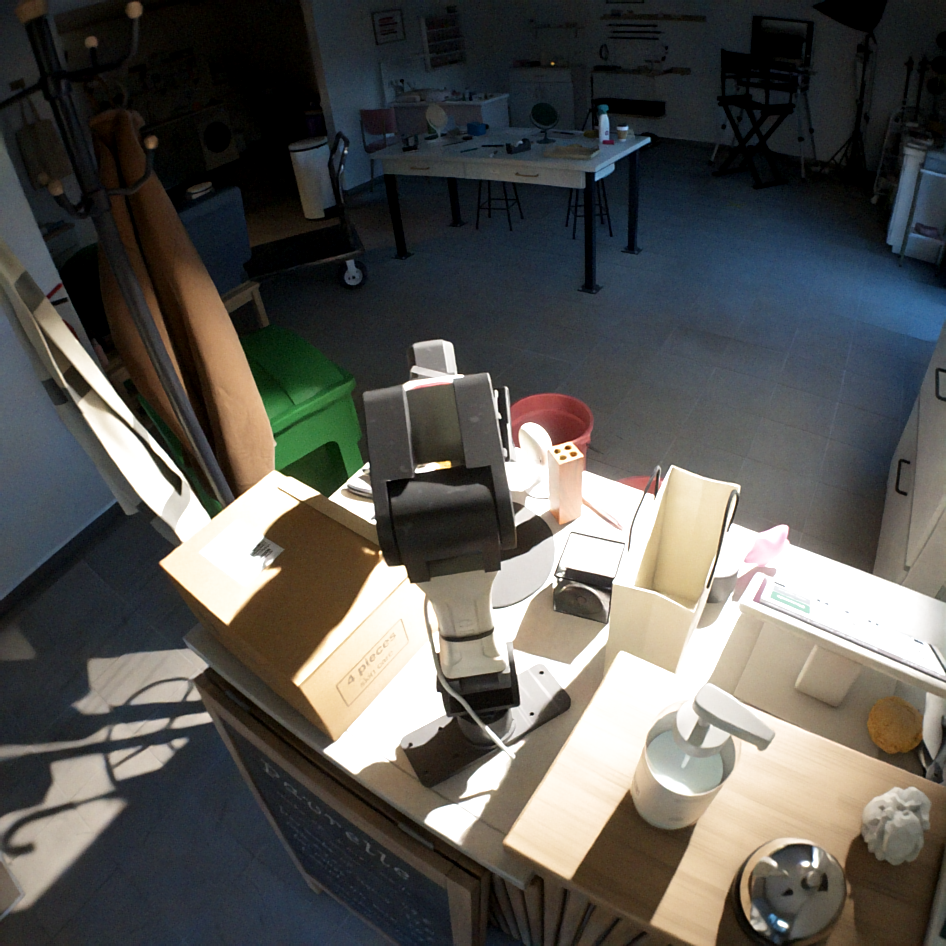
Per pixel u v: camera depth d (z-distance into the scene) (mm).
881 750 585
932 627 685
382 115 4889
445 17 5632
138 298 861
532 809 437
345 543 732
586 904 495
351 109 5178
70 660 1902
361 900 1027
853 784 406
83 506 2291
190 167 7598
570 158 3050
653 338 3009
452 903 649
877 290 3249
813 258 3626
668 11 5175
